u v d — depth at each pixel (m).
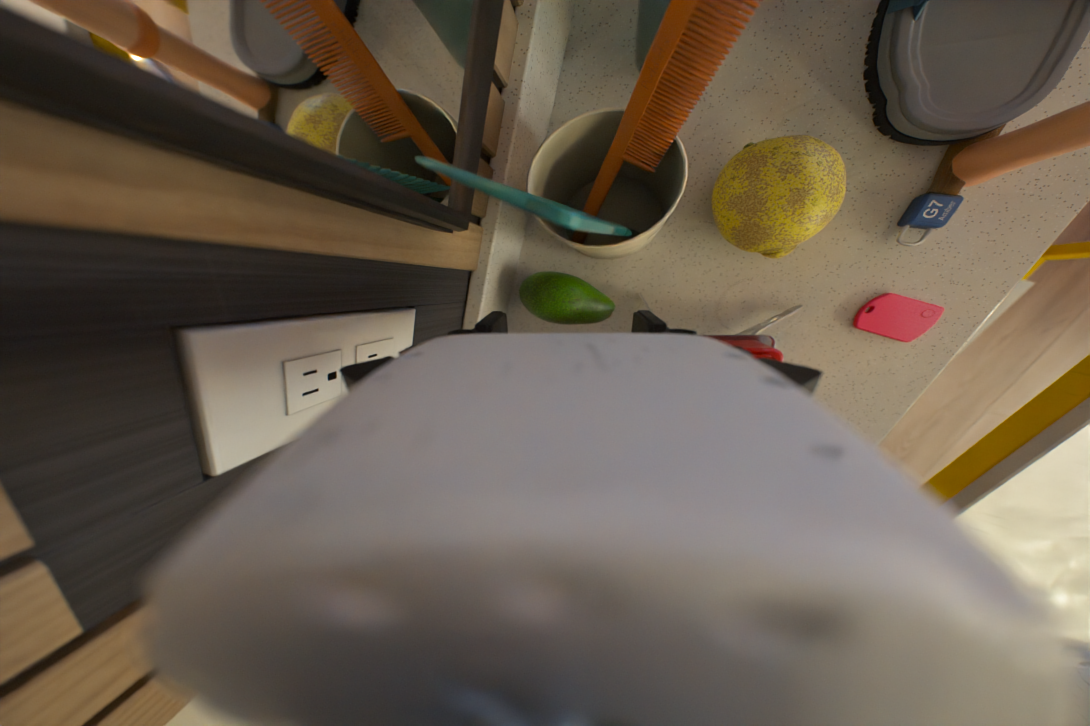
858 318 0.272
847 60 0.224
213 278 0.104
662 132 0.171
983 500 0.287
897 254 0.256
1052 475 0.269
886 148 0.236
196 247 0.097
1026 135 0.186
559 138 0.192
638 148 0.186
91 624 0.105
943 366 0.276
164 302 0.095
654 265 0.297
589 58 0.254
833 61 0.226
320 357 0.149
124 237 0.083
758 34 0.229
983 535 0.298
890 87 0.212
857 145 0.239
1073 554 0.287
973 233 0.242
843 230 0.258
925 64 0.201
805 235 0.220
